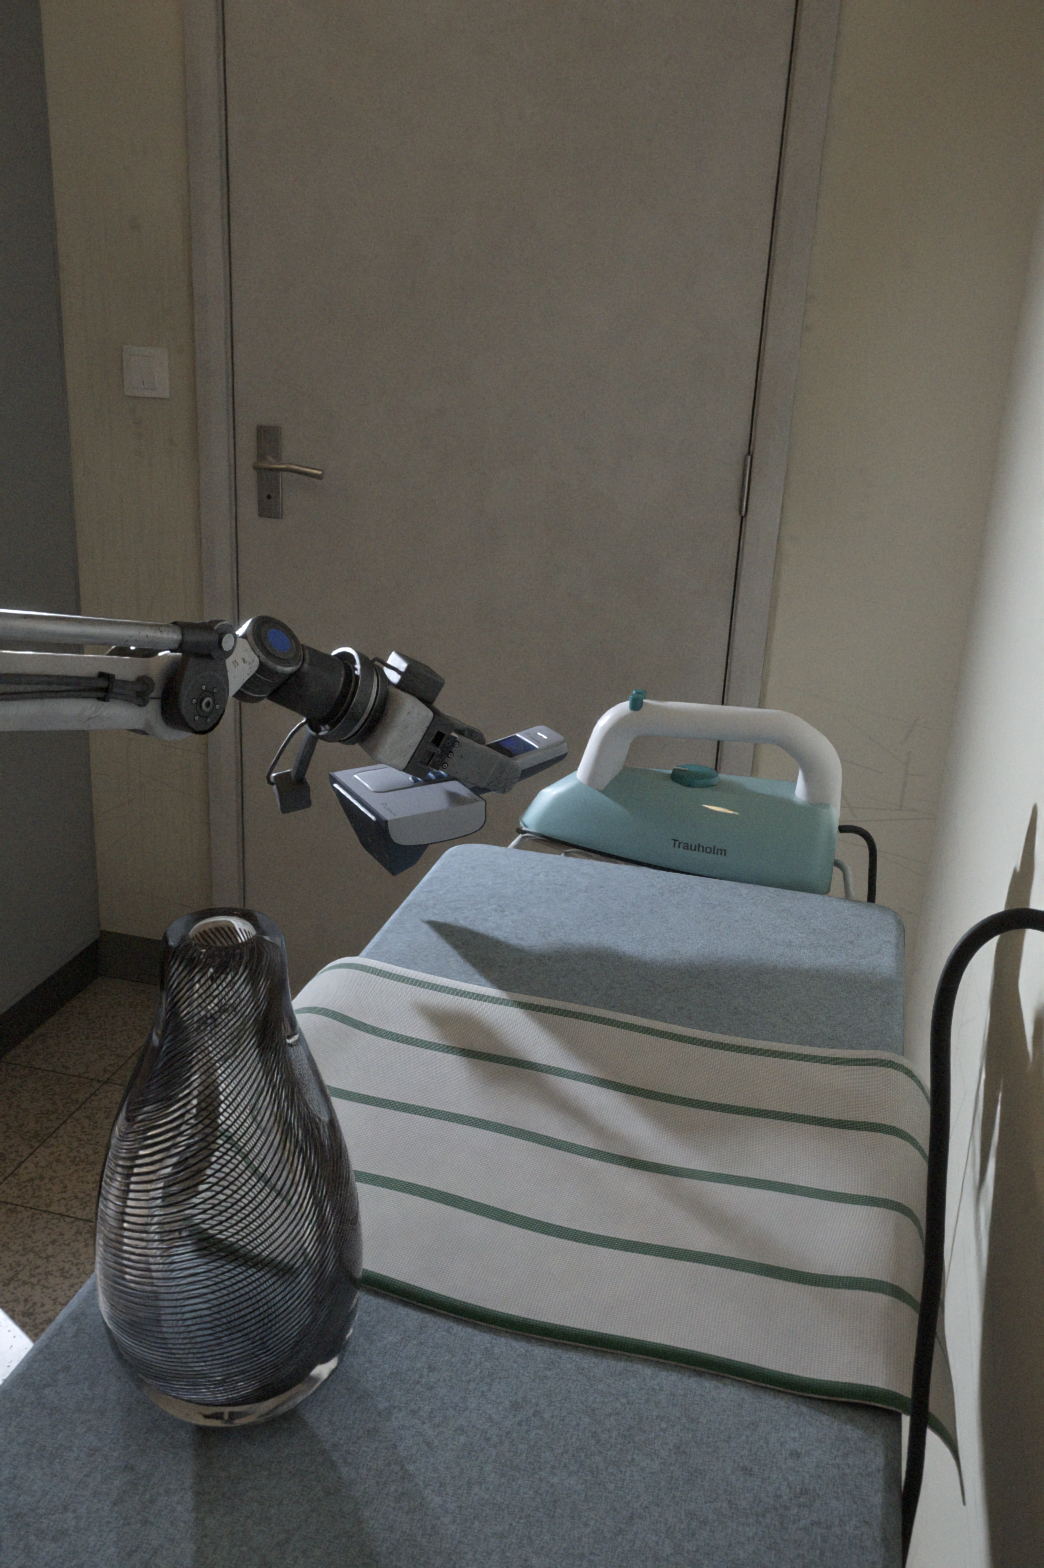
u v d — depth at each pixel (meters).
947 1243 1.284
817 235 1.979
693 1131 0.796
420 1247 0.690
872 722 2.178
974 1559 0.915
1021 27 1.840
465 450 2.210
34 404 2.268
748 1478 0.570
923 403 2.013
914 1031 2.040
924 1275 0.532
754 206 1.990
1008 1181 0.972
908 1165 0.776
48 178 2.230
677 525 2.161
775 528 2.108
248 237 2.192
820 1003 0.947
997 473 1.927
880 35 1.883
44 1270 1.940
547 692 2.304
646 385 2.106
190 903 2.621
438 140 2.073
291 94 2.107
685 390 2.094
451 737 1.025
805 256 1.979
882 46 1.887
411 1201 0.724
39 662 0.781
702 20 1.934
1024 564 1.412
